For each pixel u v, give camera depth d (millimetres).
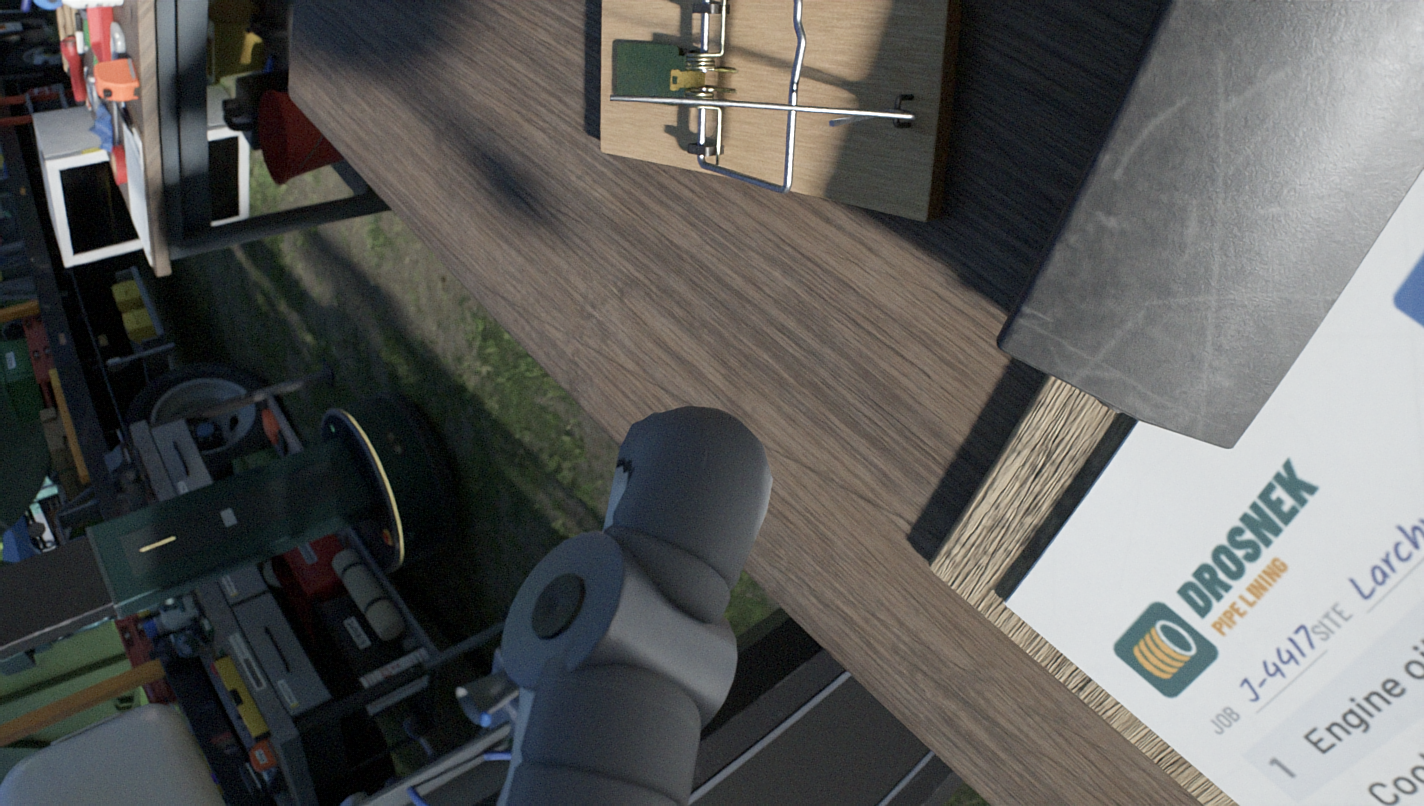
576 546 89
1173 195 110
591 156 238
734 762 685
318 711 2024
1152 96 105
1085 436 154
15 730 2106
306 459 2220
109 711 3710
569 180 249
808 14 166
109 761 286
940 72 150
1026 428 162
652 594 83
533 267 275
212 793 298
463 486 2394
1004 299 162
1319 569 124
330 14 340
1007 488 169
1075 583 161
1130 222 115
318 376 2984
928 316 176
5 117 4664
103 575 1757
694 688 84
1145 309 120
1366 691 121
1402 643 115
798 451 215
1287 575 128
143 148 1368
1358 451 115
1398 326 106
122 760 288
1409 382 106
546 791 69
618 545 84
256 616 2153
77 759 284
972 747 201
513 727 1591
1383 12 86
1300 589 127
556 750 71
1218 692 143
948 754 207
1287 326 115
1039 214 152
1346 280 109
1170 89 103
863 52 160
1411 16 85
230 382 3623
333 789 3029
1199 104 103
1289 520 126
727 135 192
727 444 92
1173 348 121
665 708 77
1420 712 115
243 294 3694
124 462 2332
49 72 5680
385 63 313
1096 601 159
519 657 83
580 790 69
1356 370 112
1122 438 148
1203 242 112
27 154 4978
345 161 1937
